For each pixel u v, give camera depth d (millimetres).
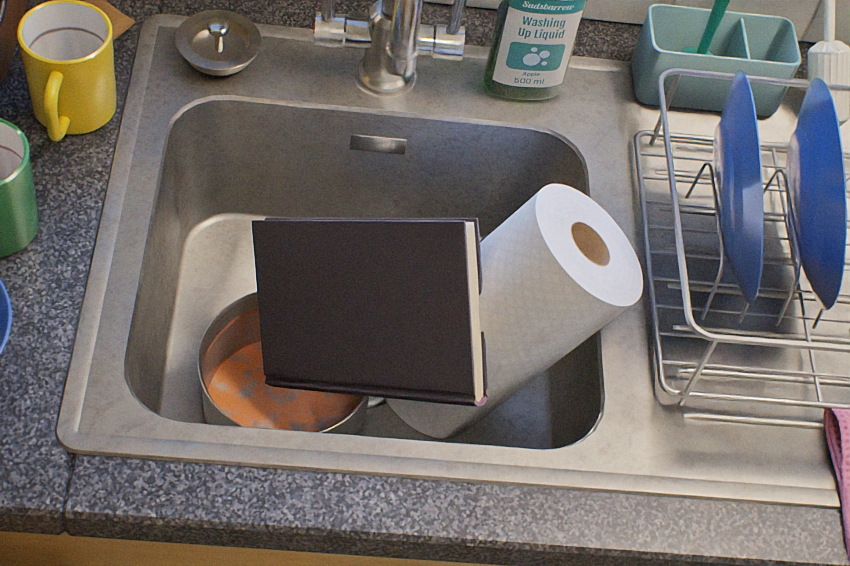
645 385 1124
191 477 1024
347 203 1379
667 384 1135
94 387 1059
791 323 1190
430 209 1384
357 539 1018
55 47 1215
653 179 1248
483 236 1415
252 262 1361
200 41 1289
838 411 1110
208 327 1206
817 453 1112
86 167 1193
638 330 1158
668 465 1080
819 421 1131
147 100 1248
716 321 1181
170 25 1310
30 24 1171
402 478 1046
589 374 1162
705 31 1284
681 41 1339
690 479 1074
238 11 1337
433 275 1102
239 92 1268
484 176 1344
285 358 1212
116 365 1073
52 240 1141
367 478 1042
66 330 1089
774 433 1118
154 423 1046
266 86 1277
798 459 1106
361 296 1149
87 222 1157
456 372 1105
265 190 1365
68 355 1075
